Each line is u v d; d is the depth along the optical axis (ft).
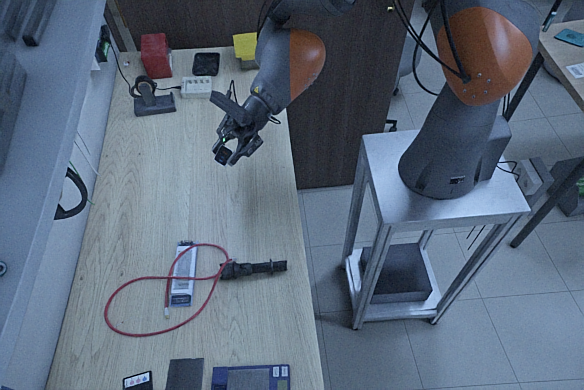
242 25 4.984
